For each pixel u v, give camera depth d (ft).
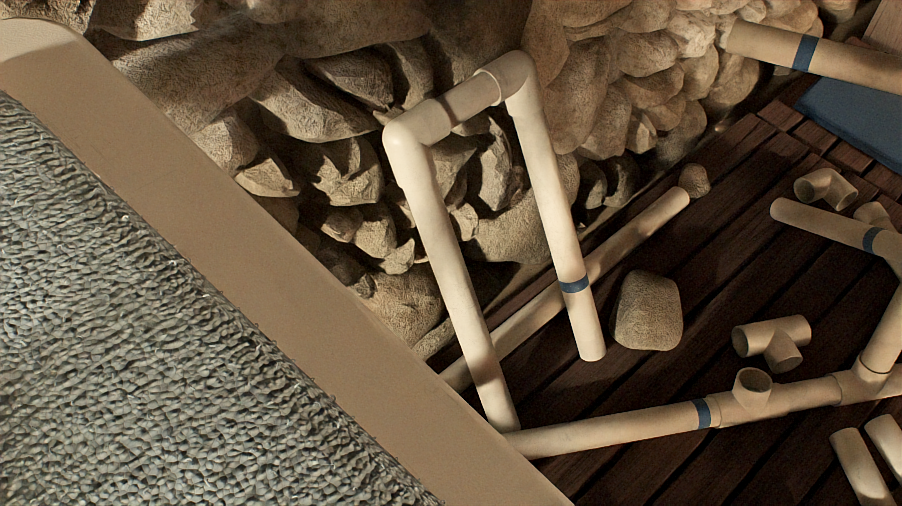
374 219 3.598
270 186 2.976
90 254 1.043
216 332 0.987
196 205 1.185
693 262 4.642
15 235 1.049
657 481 3.802
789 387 3.981
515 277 4.887
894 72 3.095
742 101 5.649
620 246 4.525
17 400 0.898
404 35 3.030
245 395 0.930
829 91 5.431
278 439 0.897
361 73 3.053
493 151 3.903
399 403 0.999
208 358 0.958
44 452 0.862
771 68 6.091
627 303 4.186
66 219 1.080
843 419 4.051
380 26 2.914
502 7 3.365
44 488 0.838
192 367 0.946
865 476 3.728
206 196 1.197
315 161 3.151
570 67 4.164
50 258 1.030
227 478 0.858
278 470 0.871
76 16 2.148
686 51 4.776
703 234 4.779
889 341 3.789
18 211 1.078
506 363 4.166
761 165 5.168
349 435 0.915
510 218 4.421
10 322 0.961
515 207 4.430
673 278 4.562
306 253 1.145
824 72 3.217
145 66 2.440
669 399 4.094
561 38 3.815
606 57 4.216
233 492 0.848
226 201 1.193
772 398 3.921
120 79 1.353
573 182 4.553
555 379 4.124
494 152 3.905
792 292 4.539
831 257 4.713
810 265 5.052
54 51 1.388
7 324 0.956
